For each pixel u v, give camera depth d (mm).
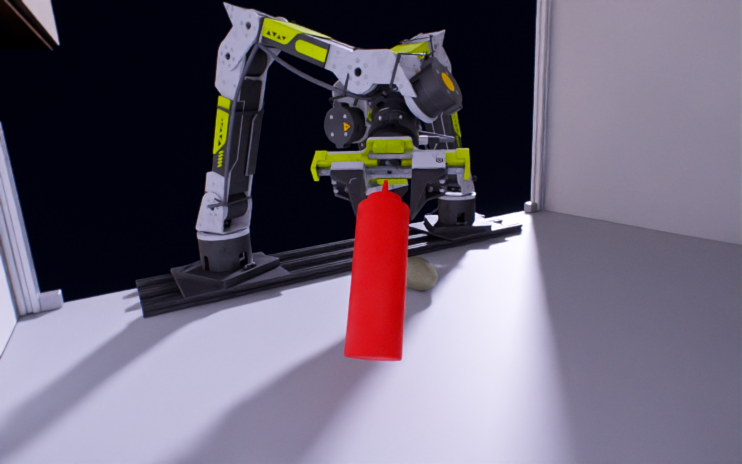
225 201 766
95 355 609
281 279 833
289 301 767
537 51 1297
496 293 762
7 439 449
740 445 399
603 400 467
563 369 527
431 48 879
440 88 526
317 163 539
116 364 583
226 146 738
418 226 1149
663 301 701
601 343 582
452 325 652
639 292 740
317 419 458
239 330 665
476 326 646
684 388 482
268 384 523
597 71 1182
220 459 408
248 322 691
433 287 802
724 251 931
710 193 1002
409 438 424
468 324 653
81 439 443
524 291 765
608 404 461
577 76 1233
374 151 520
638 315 657
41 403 506
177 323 698
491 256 964
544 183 1382
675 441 406
